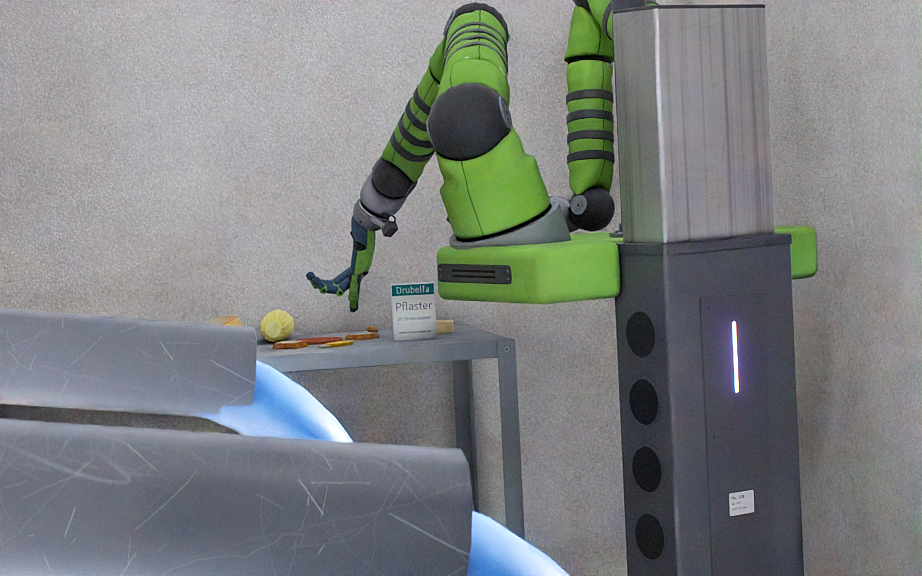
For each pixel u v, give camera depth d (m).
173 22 4.148
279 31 4.188
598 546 4.358
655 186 3.178
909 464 3.423
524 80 4.286
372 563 0.423
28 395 0.758
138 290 4.158
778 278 3.269
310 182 4.213
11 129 4.098
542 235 3.283
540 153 4.299
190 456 0.420
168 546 0.415
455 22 3.617
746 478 3.239
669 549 3.187
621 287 3.233
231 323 3.999
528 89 4.288
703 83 3.203
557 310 4.320
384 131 4.236
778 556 3.280
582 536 4.350
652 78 3.166
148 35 4.140
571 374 4.331
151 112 4.147
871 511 3.586
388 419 4.263
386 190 3.920
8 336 0.752
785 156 3.874
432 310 3.956
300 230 4.213
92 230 4.136
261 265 4.201
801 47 3.767
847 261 3.622
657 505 3.202
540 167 4.300
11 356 0.751
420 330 3.956
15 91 4.097
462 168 3.277
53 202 4.119
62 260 4.127
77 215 4.129
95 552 0.412
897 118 3.389
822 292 3.740
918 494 3.397
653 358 3.185
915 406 3.388
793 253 3.412
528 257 3.166
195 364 0.764
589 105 3.822
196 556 0.416
